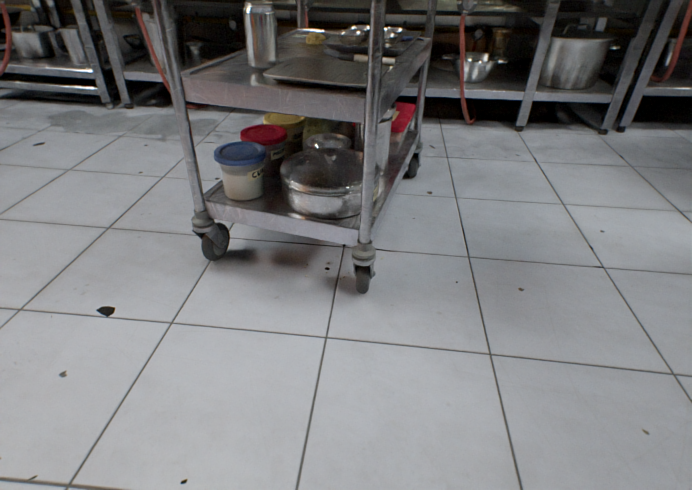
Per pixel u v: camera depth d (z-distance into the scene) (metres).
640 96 1.850
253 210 0.966
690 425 0.758
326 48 1.138
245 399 0.776
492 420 0.752
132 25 2.599
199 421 0.740
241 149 0.999
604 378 0.832
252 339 0.894
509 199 1.419
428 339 0.902
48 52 2.160
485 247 1.187
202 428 0.729
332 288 1.032
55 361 0.842
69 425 0.733
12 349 0.865
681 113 2.161
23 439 0.713
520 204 1.392
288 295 1.008
